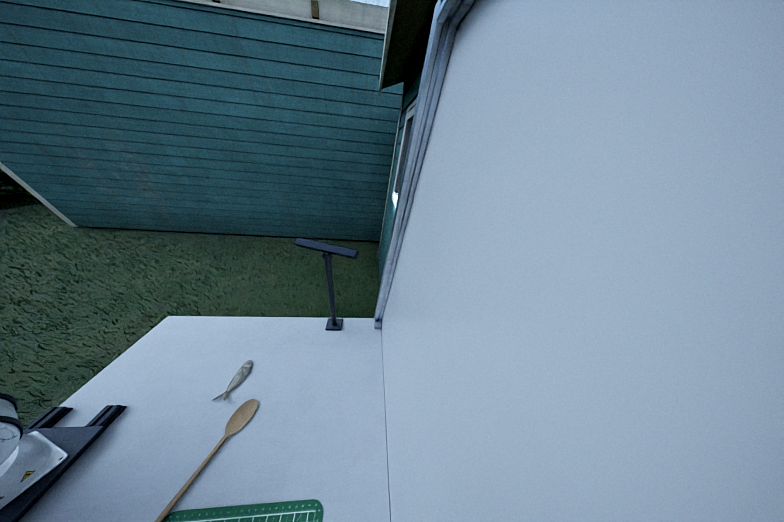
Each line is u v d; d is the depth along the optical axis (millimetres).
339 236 2737
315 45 1452
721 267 51
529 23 126
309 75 1565
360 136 1883
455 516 163
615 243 74
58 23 1327
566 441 85
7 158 1878
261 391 549
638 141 70
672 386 58
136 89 1576
